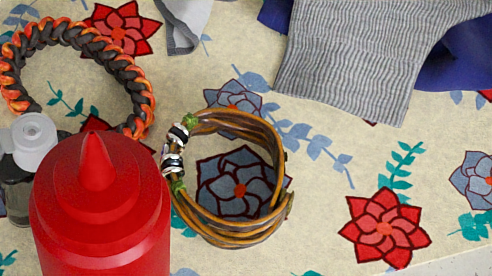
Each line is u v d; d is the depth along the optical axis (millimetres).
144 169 437
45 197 429
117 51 646
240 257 605
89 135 396
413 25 657
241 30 674
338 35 658
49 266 451
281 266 604
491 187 635
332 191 627
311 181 629
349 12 661
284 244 610
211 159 631
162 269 473
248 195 622
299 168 633
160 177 436
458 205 628
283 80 655
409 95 651
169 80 654
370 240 615
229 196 621
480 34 671
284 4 675
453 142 647
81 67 654
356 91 651
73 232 423
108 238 422
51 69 653
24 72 650
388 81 654
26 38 641
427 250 614
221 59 663
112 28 669
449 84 649
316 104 653
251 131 631
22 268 593
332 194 626
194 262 602
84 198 419
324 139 642
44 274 473
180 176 604
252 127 625
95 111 641
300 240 612
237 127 630
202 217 592
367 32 660
